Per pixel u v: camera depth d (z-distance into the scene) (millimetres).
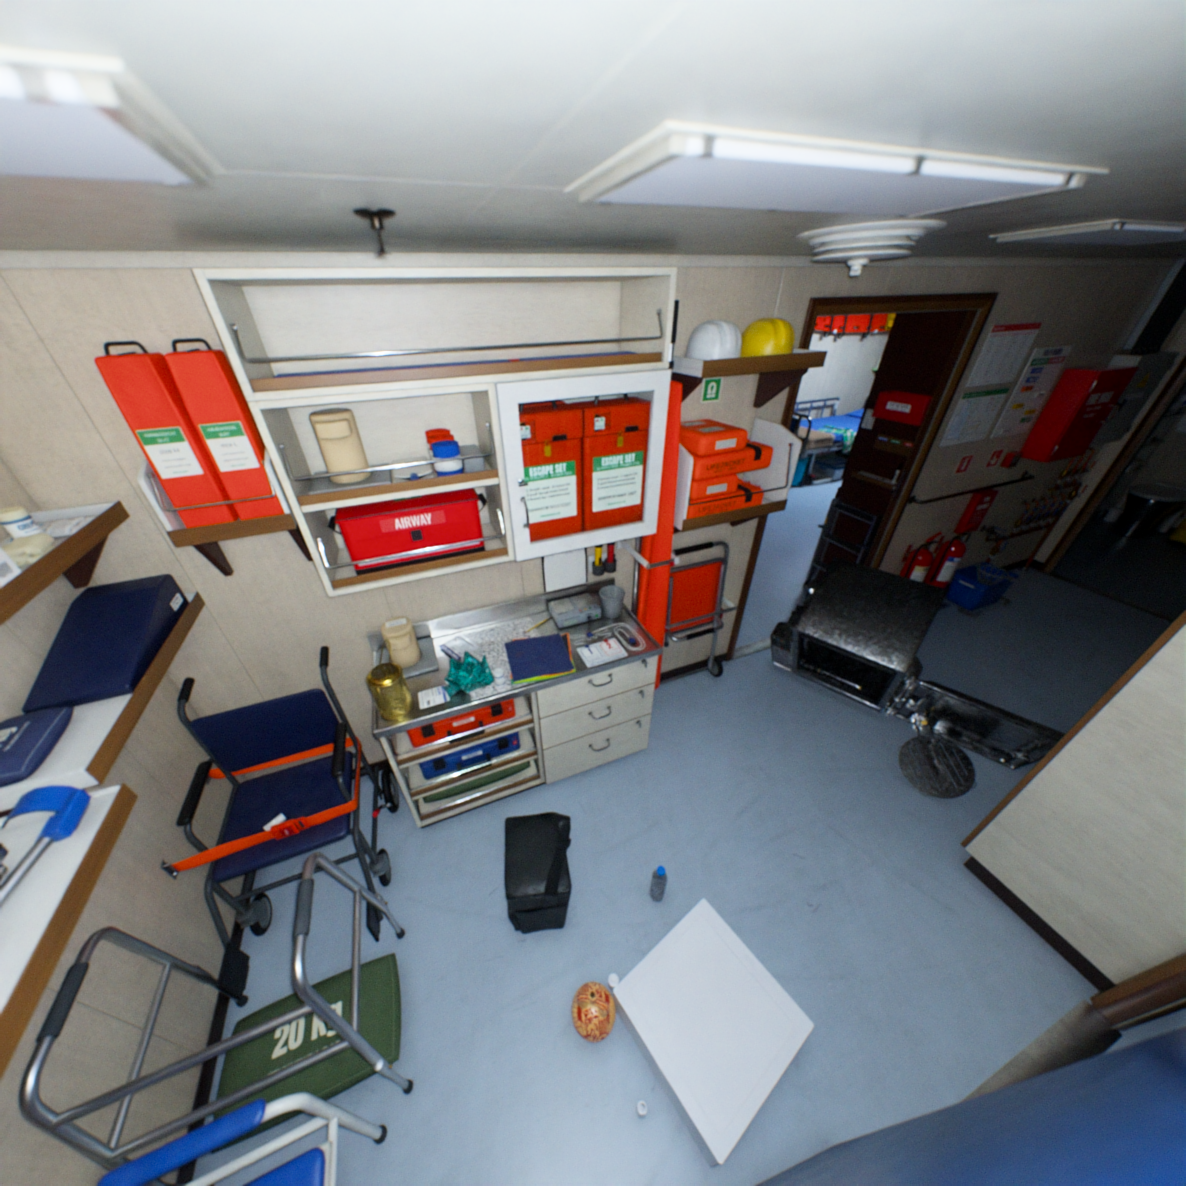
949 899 1770
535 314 1474
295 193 632
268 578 1620
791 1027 1350
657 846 1974
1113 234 1226
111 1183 822
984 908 1741
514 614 2095
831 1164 847
